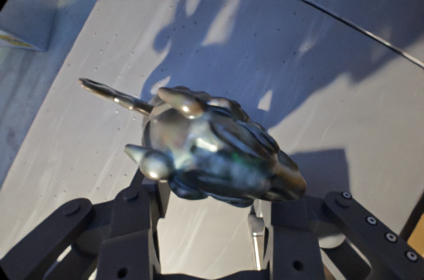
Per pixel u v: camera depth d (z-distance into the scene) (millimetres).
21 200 147
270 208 71
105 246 50
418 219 135
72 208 65
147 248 50
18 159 147
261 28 139
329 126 137
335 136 137
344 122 137
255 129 51
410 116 135
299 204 69
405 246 55
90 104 144
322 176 138
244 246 140
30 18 931
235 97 140
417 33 135
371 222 62
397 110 135
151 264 50
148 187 80
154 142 52
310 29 138
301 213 66
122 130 143
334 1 137
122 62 143
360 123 136
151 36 142
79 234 63
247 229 140
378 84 136
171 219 142
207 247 141
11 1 807
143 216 65
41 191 146
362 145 136
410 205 135
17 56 1066
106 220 69
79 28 1050
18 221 147
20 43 965
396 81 135
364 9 136
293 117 138
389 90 136
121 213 65
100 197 144
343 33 137
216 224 141
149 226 61
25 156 146
